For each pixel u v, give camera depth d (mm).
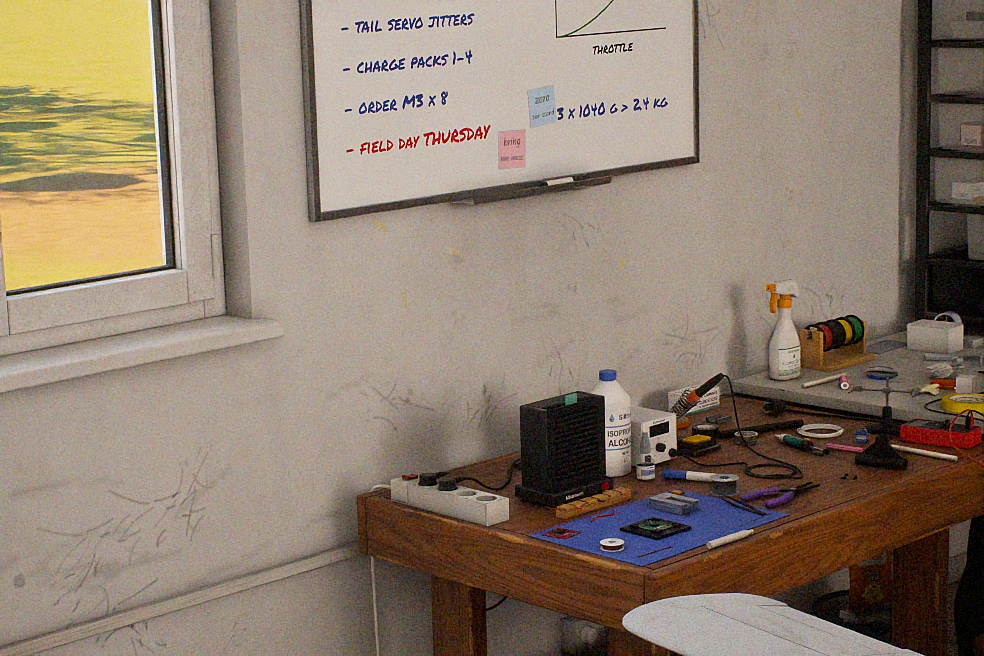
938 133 5296
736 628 2543
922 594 4214
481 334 4231
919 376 4676
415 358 4110
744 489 3908
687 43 4550
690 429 4377
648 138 4497
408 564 3864
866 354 4867
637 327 4567
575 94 4321
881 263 5187
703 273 4704
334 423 3981
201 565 3796
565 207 4360
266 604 3915
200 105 3738
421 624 4208
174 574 3755
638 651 3603
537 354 4353
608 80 4386
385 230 4014
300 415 3919
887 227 5187
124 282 3668
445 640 3973
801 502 3811
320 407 3951
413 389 4116
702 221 4680
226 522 3825
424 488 3828
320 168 3864
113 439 3627
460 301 4178
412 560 3854
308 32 3801
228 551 3836
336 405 3979
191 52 3710
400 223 4039
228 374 3787
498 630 4370
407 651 4190
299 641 3984
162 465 3707
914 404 4413
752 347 4862
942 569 4191
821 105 4938
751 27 4720
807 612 5142
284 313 3863
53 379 3455
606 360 4508
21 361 3493
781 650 2470
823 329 4776
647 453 3976
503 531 3684
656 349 4620
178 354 3629
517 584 3655
